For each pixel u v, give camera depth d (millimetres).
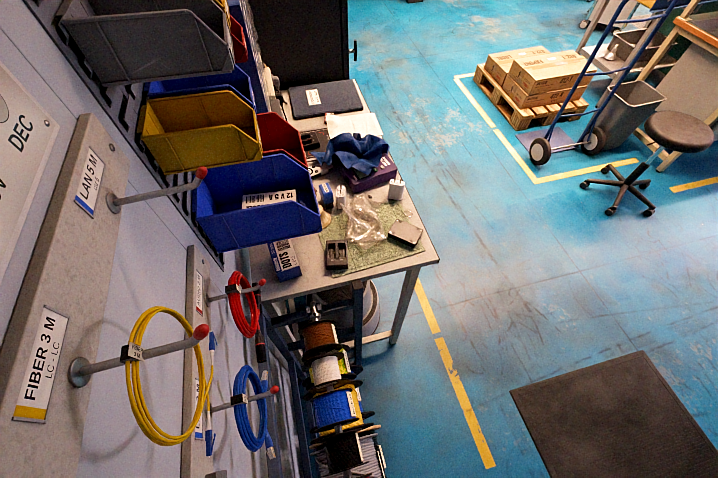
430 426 1510
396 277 1938
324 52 1386
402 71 3183
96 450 281
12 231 243
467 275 1943
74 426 247
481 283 1913
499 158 2497
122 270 376
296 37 1310
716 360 1665
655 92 2262
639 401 1560
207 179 734
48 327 243
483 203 2250
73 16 367
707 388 1592
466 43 3479
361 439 926
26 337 224
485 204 2245
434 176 2396
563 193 2297
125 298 370
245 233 703
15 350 218
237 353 745
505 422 1517
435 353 1692
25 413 211
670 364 1655
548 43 3469
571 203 2246
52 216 281
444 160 2489
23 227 258
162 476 365
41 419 221
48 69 327
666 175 2387
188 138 493
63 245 276
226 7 502
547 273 1947
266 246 992
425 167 2448
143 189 471
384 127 2711
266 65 1368
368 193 1108
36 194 278
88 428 277
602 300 1849
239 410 475
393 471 1416
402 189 1053
